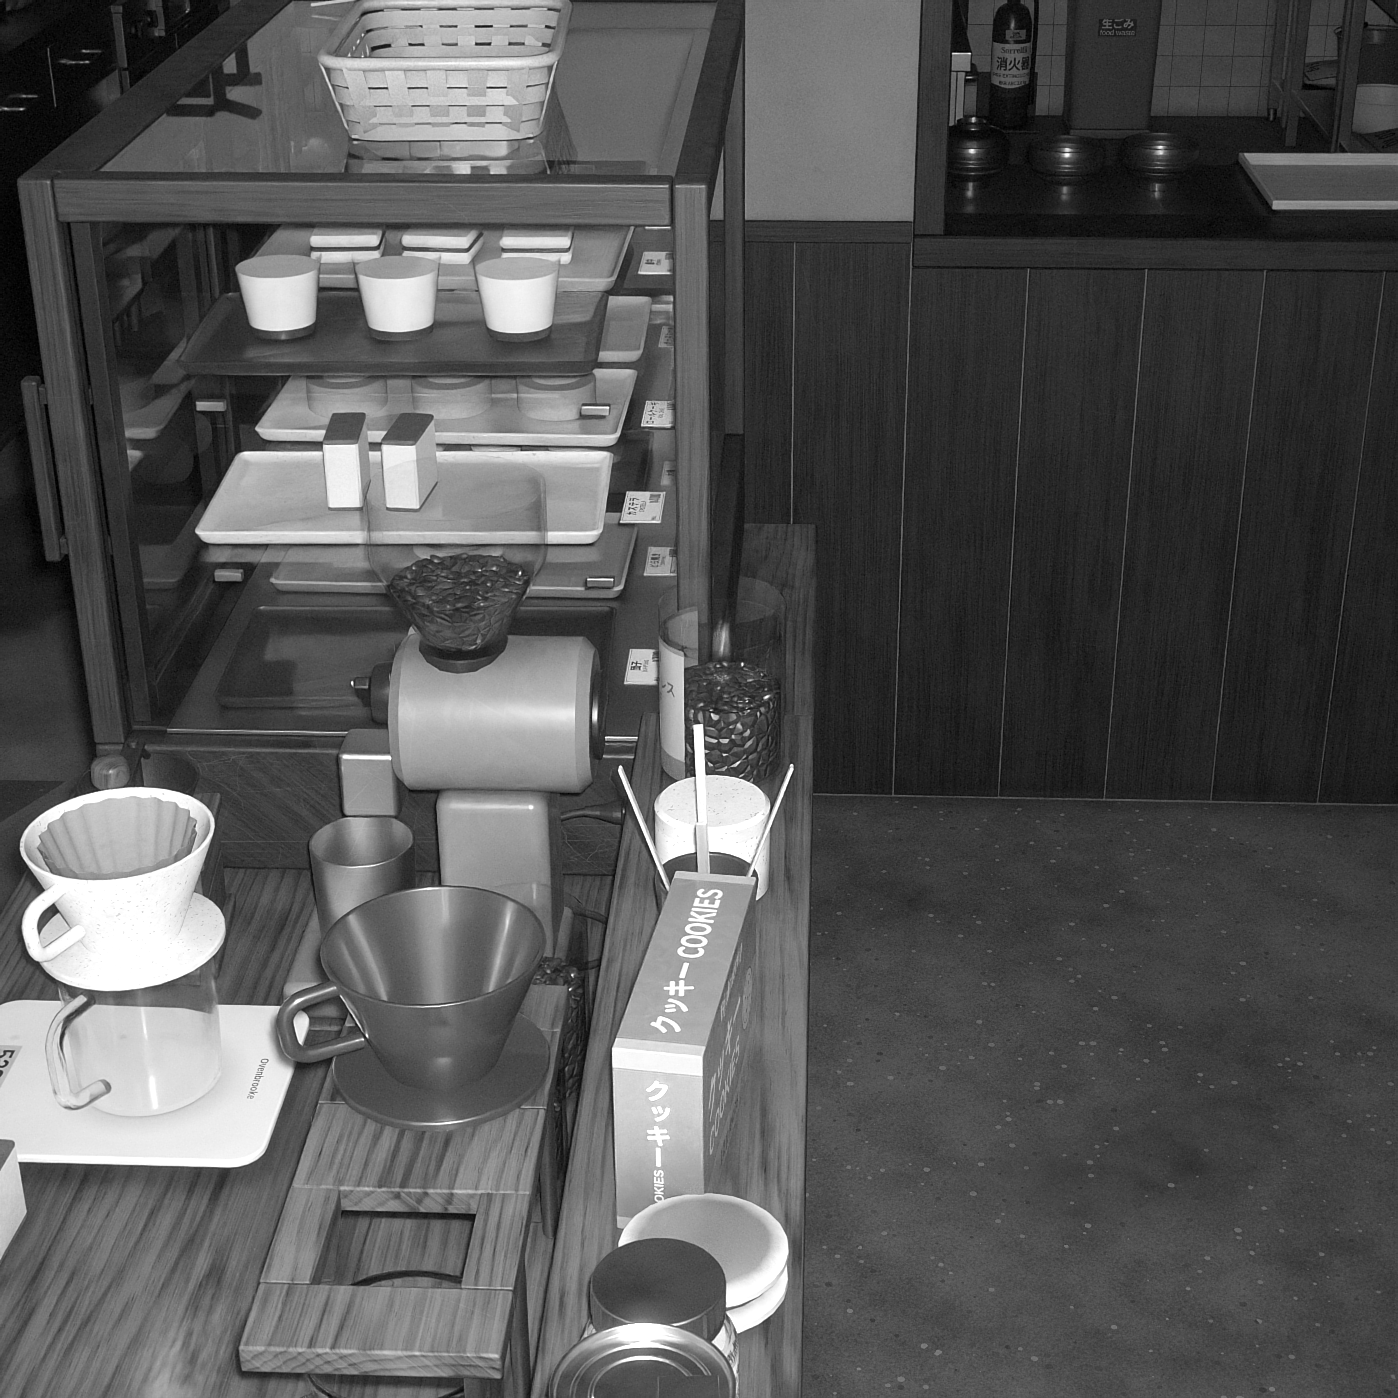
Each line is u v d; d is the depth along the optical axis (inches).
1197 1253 106.96
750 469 136.17
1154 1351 101.25
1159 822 142.40
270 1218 55.85
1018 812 143.60
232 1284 53.76
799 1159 48.42
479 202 60.84
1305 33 289.65
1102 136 299.77
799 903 57.39
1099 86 296.86
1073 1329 102.51
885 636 140.49
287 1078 59.71
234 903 68.00
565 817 66.77
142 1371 51.24
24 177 61.25
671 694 61.78
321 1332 42.03
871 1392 99.13
